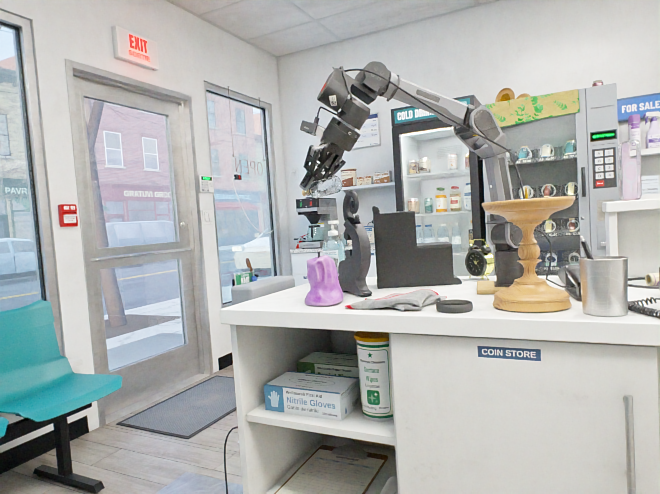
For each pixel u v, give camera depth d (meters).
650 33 3.262
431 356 0.925
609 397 0.792
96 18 2.826
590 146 2.839
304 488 1.254
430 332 0.910
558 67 3.531
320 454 1.433
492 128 1.080
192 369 3.558
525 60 3.628
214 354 3.664
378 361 1.081
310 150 1.009
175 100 3.439
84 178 2.808
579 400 0.813
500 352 0.865
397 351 0.957
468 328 0.877
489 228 1.172
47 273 2.526
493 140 1.082
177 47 3.420
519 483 0.869
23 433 1.965
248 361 1.205
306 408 1.151
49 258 2.539
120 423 2.764
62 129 2.609
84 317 2.689
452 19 3.848
